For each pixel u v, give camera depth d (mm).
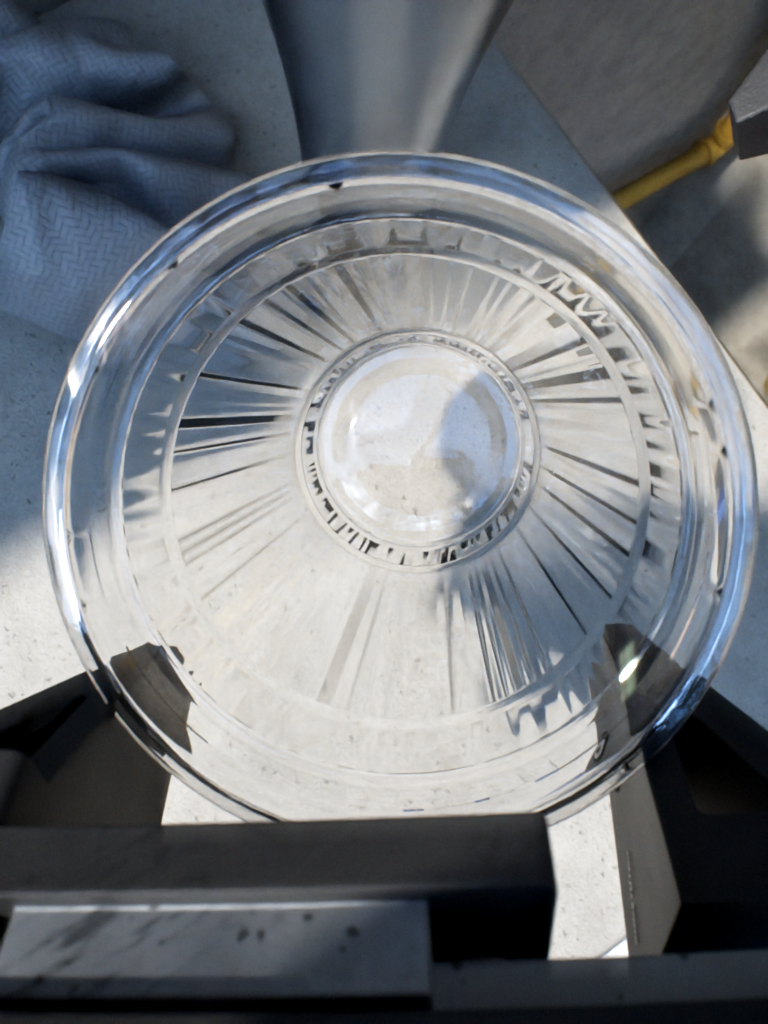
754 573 314
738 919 94
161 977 69
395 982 67
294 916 72
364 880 72
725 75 900
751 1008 61
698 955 72
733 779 109
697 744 114
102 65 299
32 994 69
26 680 286
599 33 655
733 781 109
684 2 689
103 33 309
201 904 74
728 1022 61
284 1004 68
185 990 68
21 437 305
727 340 1259
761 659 307
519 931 77
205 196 304
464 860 73
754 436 326
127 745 114
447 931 77
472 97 351
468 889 71
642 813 108
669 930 97
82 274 275
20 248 262
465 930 77
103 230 267
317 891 72
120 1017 64
